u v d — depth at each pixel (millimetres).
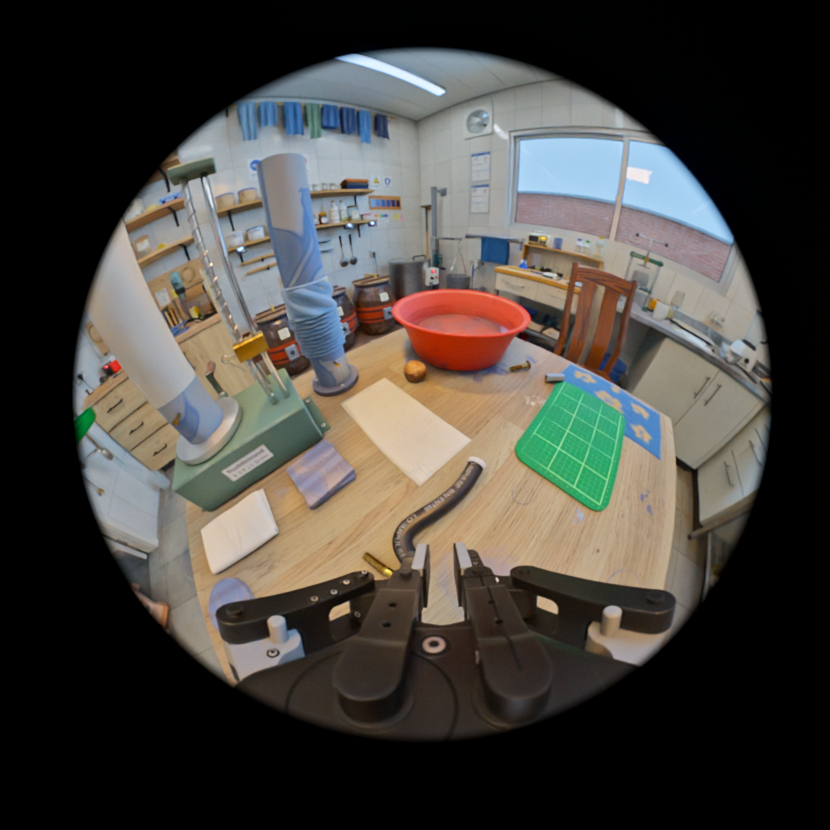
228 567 158
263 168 139
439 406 381
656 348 825
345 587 54
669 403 818
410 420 356
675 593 344
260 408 269
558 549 186
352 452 311
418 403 387
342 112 793
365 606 54
